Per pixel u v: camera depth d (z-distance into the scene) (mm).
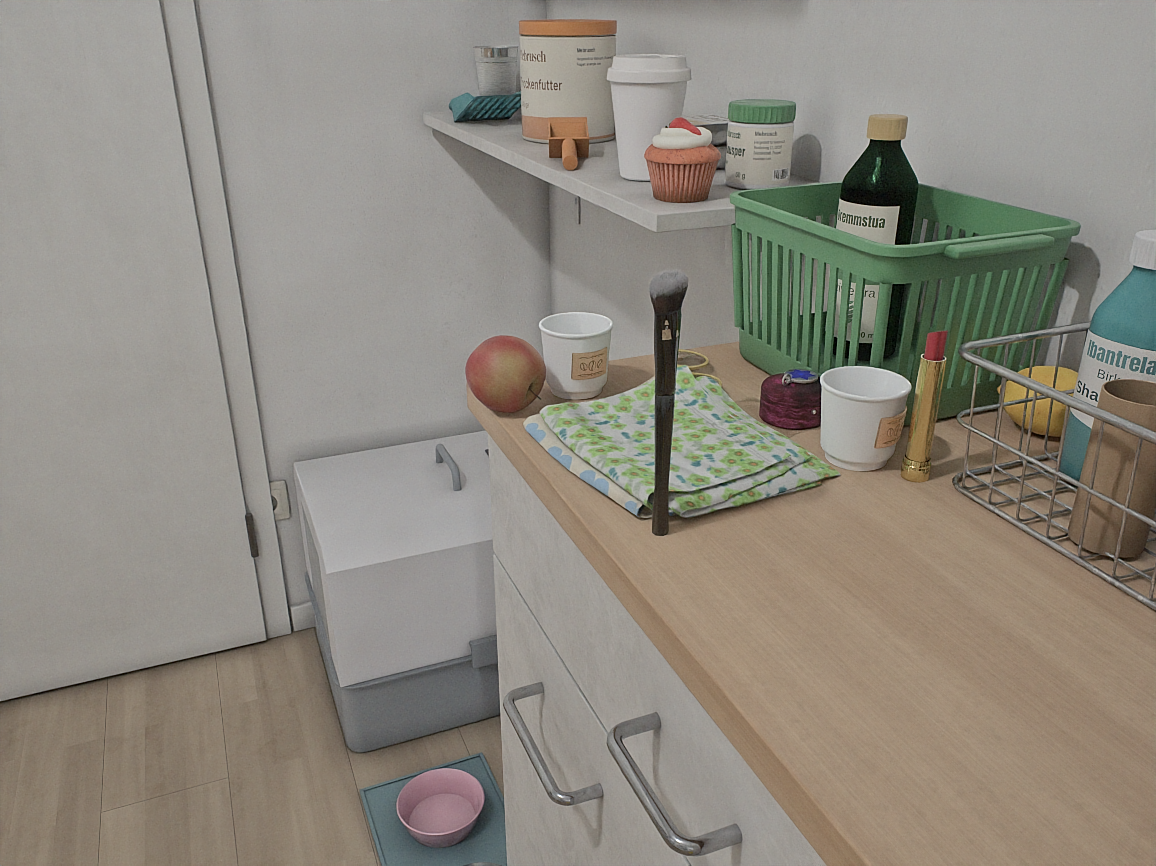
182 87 1528
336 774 1623
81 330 1594
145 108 1508
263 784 1604
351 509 1627
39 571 1720
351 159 1681
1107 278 753
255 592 1895
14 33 1410
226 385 1732
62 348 1594
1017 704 466
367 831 1513
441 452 1737
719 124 1105
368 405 1867
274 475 1849
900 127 813
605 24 1282
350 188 1699
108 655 1829
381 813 1542
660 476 592
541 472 692
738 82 1183
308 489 1693
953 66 862
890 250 673
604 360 802
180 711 1767
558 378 803
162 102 1513
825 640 512
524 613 859
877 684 479
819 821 410
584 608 704
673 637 521
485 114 1540
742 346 890
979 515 632
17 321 1554
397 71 1655
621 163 1076
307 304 1748
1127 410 546
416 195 1748
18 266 1525
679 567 576
